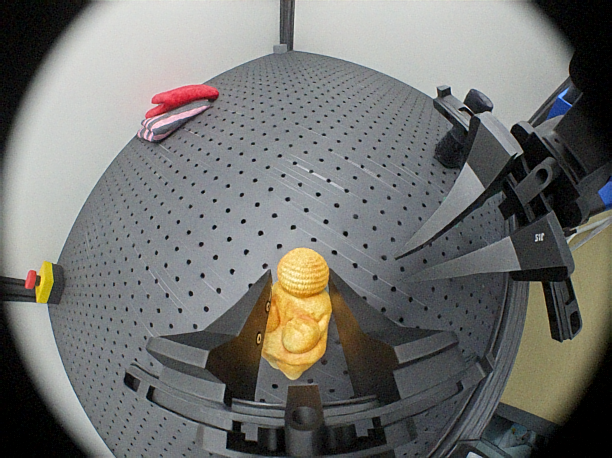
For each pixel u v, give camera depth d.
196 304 0.156
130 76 0.143
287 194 0.211
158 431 0.066
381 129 0.276
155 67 0.184
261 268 0.177
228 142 0.241
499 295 0.174
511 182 0.052
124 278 0.151
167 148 0.237
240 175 0.218
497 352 0.114
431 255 0.194
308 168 0.227
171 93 0.204
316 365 0.144
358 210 0.209
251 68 0.376
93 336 0.098
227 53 0.325
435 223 0.070
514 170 0.051
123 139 0.233
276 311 0.107
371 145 0.255
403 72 0.380
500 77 0.166
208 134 0.249
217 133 0.249
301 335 0.090
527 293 0.144
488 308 0.167
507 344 0.114
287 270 0.099
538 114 0.134
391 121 0.291
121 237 0.171
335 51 0.425
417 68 0.339
